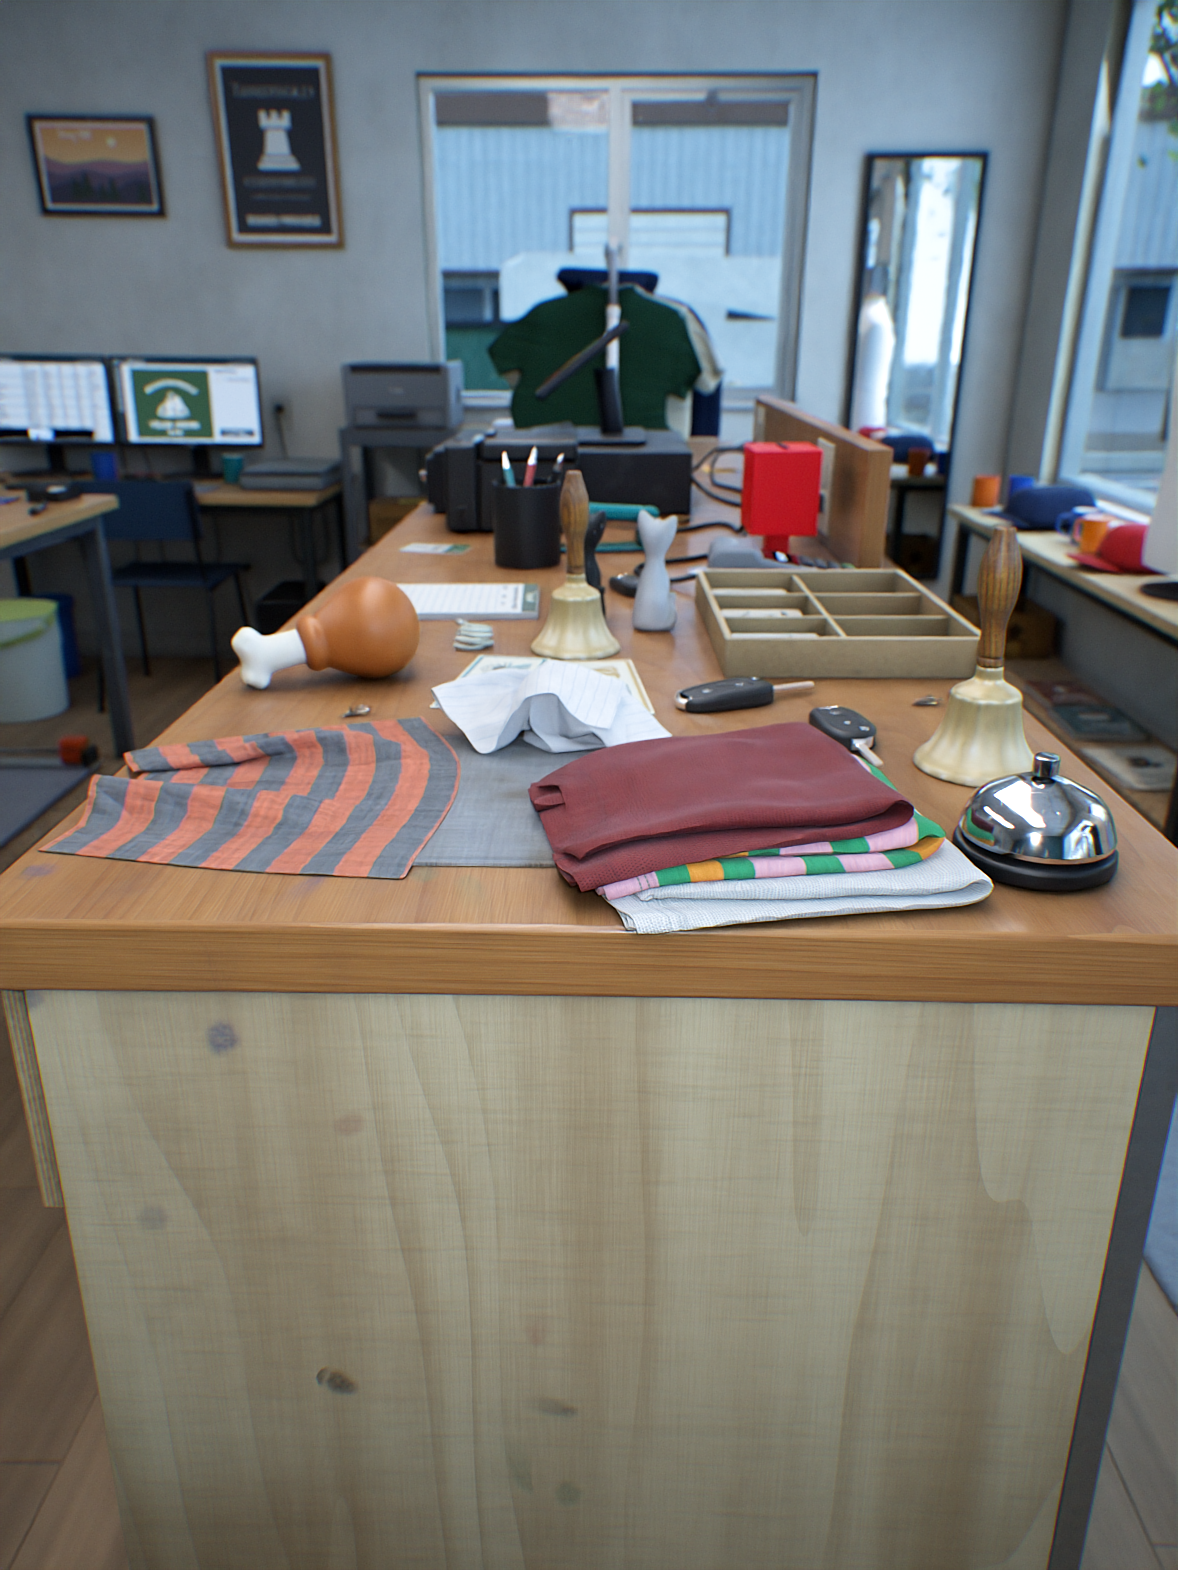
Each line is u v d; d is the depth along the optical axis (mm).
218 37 4040
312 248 4268
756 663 973
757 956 569
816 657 970
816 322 4319
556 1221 637
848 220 4196
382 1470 707
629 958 571
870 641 965
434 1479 709
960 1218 630
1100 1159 614
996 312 4295
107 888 606
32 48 4068
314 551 4025
